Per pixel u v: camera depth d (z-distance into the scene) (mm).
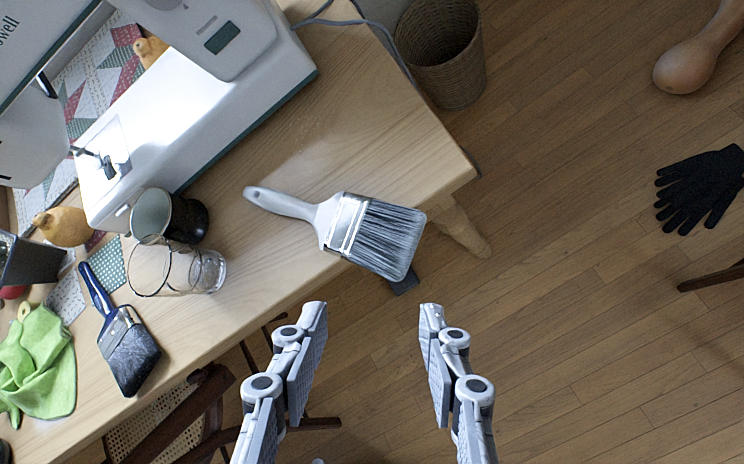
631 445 900
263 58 441
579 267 1019
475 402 140
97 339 546
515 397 1018
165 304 531
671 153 985
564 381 981
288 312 1349
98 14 769
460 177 402
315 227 435
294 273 456
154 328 530
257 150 518
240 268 490
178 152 482
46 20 330
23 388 572
